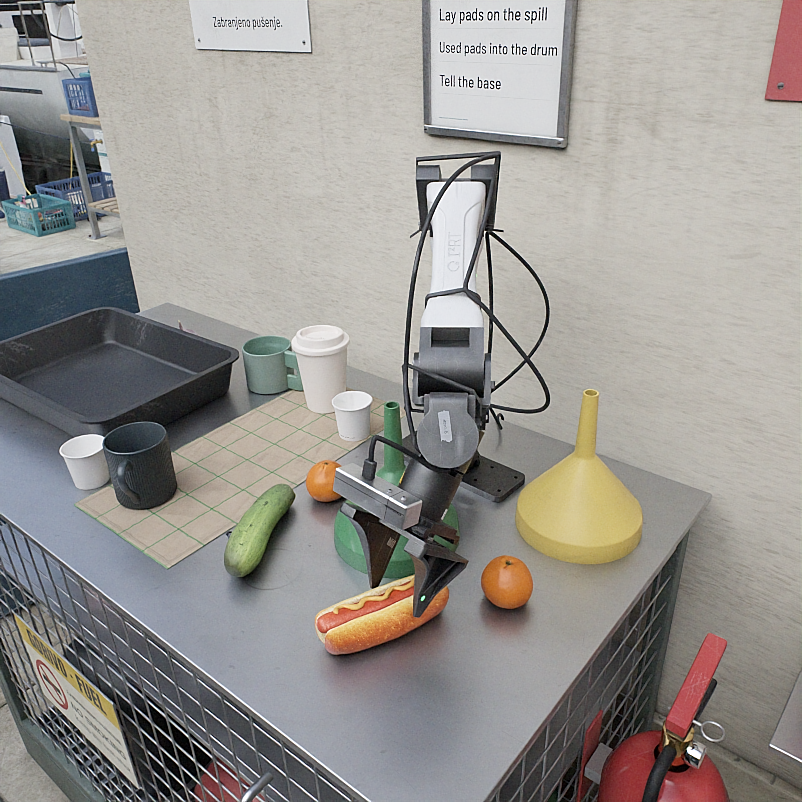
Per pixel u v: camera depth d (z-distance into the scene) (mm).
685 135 897
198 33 1357
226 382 1283
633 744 891
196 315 1626
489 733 696
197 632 817
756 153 855
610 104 939
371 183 1239
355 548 889
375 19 1110
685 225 939
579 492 898
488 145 1072
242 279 1567
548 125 996
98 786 1537
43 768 1684
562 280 1082
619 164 962
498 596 815
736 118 854
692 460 1062
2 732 1786
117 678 1435
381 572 820
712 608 1139
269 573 897
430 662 771
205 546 944
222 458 1120
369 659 777
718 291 945
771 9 792
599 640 791
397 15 1083
